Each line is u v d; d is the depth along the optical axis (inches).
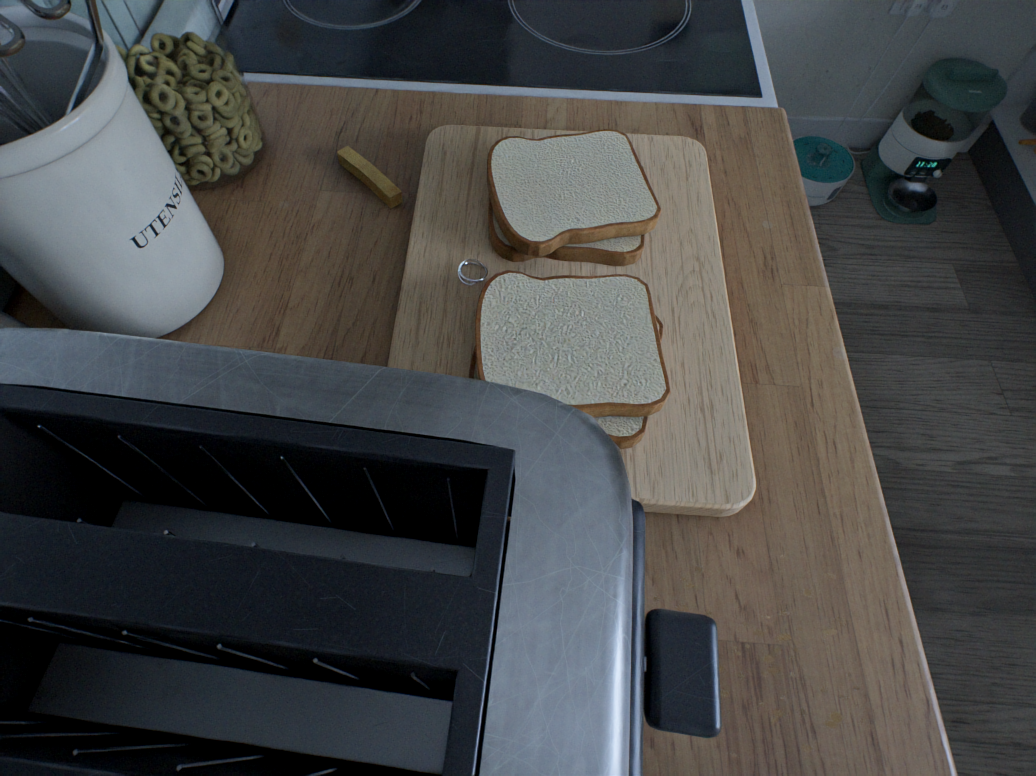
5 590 6.66
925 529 50.98
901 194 69.02
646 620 7.72
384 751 8.58
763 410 16.03
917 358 59.11
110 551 6.87
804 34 62.87
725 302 16.85
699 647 7.42
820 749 12.33
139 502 10.30
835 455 15.42
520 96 22.19
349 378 8.02
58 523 7.02
